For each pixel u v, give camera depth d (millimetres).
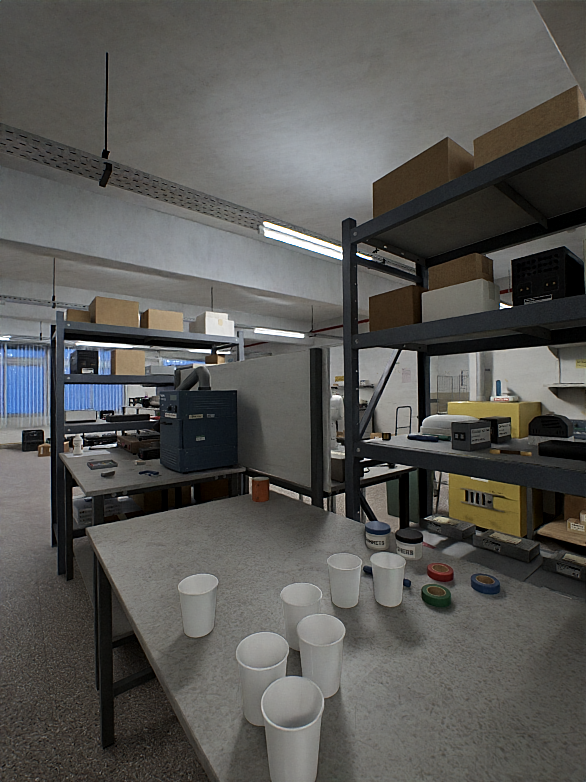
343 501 4074
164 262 3620
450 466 1158
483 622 724
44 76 2024
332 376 8998
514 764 441
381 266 1651
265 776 433
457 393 10641
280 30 1791
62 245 3071
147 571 952
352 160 2840
